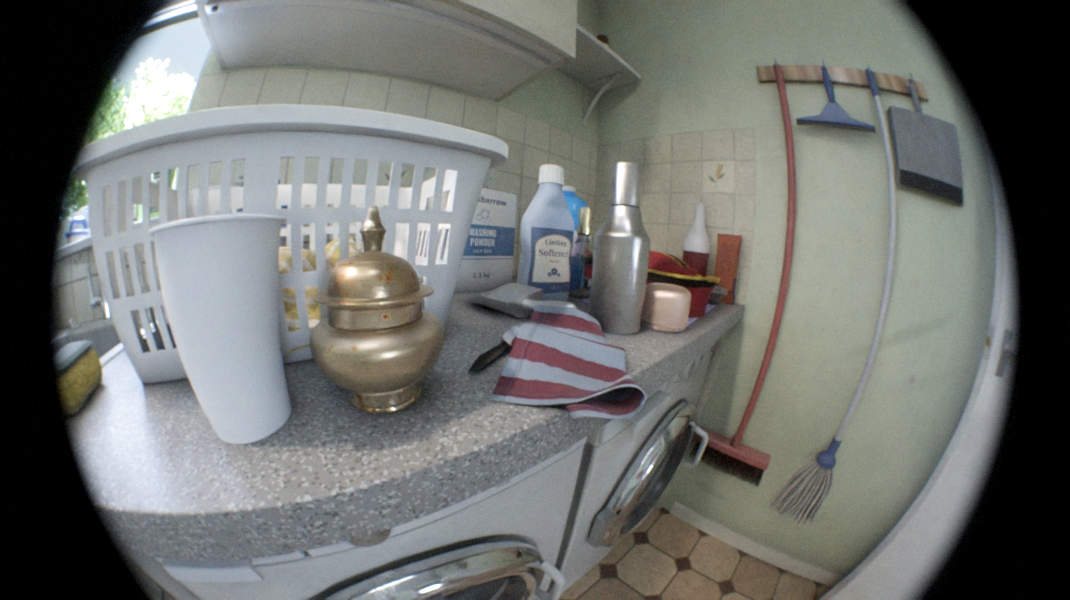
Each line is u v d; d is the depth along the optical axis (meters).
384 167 0.557
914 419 0.224
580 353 0.233
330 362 0.120
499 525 0.299
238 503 0.055
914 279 0.251
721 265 0.657
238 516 0.052
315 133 0.138
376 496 0.099
